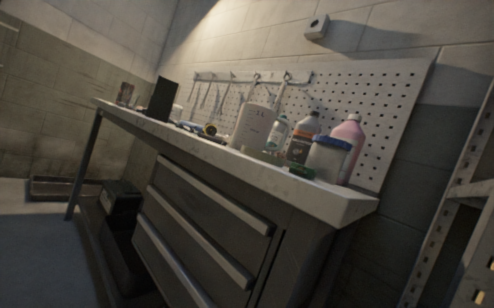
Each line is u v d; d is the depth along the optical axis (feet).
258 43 3.831
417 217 1.945
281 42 3.464
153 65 6.734
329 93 2.674
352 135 1.934
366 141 2.288
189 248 1.455
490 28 1.858
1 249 3.047
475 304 0.839
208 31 5.101
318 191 0.800
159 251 1.698
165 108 2.395
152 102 2.354
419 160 2.012
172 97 2.419
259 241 1.090
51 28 4.823
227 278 1.184
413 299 1.848
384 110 2.229
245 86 3.821
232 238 1.215
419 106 2.090
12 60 4.539
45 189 5.087
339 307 2.222
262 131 1.696
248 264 1.108
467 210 1.746
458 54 1.968
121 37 5.871
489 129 1.737
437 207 1.869
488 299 0.820
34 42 4.695
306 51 3.104
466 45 1.943
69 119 5.571
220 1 4.991
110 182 4.297
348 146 1.403
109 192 4.006
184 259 1.468
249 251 1.120
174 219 1.642
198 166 1.563
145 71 6.611
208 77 4.568
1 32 4.318
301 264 0.911
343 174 1.930
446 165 1.881
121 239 3.423
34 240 3.424
